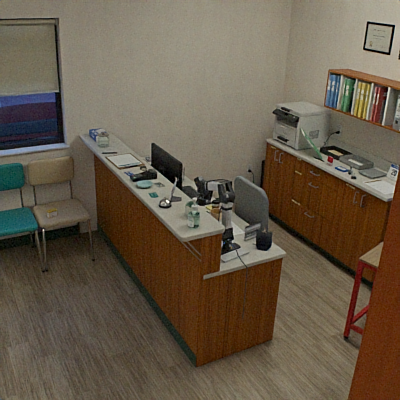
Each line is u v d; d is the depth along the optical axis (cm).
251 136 557.5
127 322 370.5
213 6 474.9
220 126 531.6
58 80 437.4
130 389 309.2
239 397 307.0
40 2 397.3
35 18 408.3
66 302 389.6
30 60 416.7
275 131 510.9
